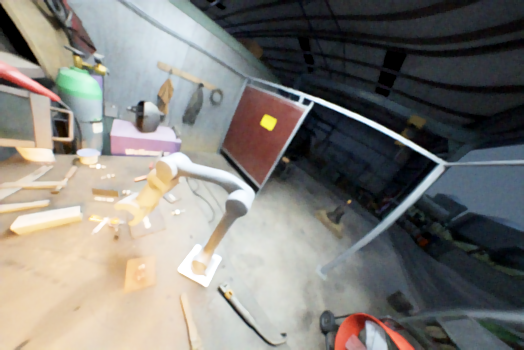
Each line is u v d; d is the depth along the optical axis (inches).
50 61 31.66
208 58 80.35
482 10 90.24
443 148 178.78
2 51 28.91
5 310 9.99
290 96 146.17
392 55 159.68
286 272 60.67
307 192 166.61
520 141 99.24
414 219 273.28
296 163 279.68
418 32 114.88
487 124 132.99
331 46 221.04
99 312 11.20
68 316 10.46
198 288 18.04
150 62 62.09
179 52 67.99
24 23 27.34
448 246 180.87
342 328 38.46
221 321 15.61
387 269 98.26
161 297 14.83
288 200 125.23
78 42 39.39
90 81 27.16
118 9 43.82
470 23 97.21
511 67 108.26
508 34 98.75
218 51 81.12
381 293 71.00
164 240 21.53
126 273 14.70
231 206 12.53
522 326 48.21
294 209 116.24
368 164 357.24
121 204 13.97
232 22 283.67
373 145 365.29
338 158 427.69
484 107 134.98
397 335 28.72
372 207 257.84
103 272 13.60
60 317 10.32
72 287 11.62
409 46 134.29
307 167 300.24
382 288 75.43
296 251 75.47
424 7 95.97
